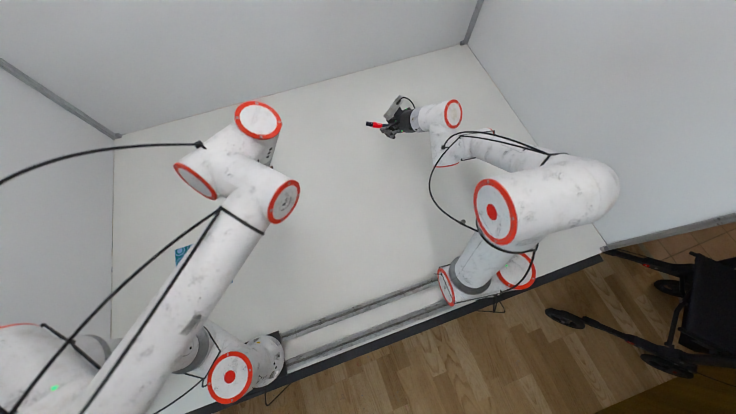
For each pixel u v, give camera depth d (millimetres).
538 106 1111
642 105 768
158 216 1084
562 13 901
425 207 1079
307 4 1001
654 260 1514
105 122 1157
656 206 814
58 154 947
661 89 716
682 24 641
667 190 774
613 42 787
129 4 832
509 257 517
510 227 391
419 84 1322
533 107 1137
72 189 956
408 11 1161
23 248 757
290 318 932
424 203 1085
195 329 355
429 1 1152
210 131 1237
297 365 852
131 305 957
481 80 1325
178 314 335
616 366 1542
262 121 460
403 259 1002
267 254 1018
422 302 945
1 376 308
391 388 1521
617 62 793
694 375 1474
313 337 909
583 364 1549
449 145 749
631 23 733
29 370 321
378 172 1142
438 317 928
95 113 1106
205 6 901
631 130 814
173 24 917
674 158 736
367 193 1106
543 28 982
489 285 698
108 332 917
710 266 1212
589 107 913
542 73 1045
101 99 1064
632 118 802
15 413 289
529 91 1131
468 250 595
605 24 792
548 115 1079
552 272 978
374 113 1260
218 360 670
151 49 963
